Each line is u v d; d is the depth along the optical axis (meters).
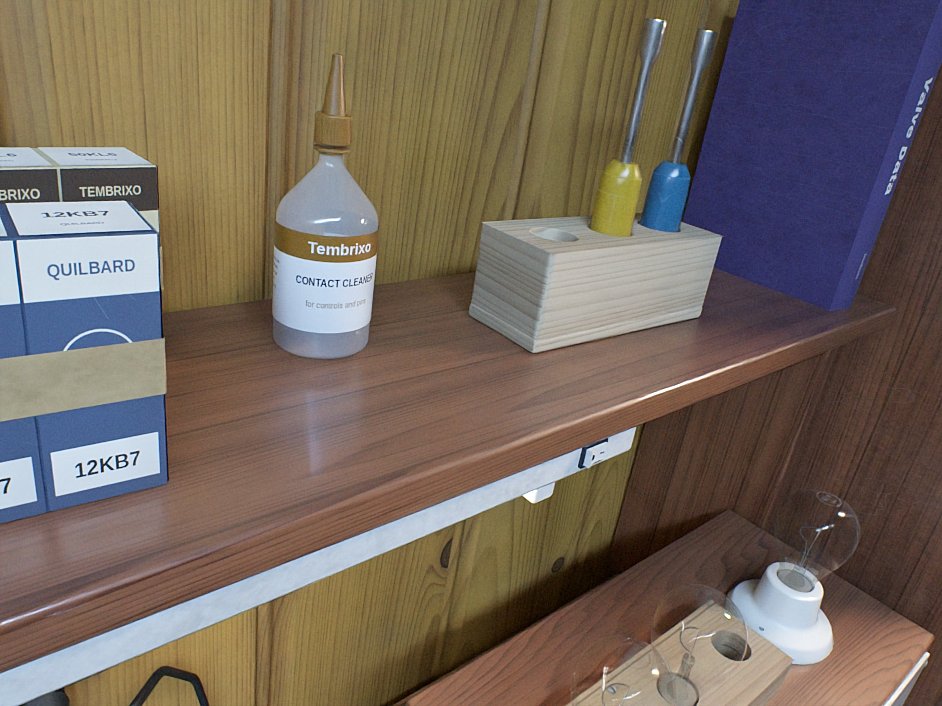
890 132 0.523
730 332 0.497
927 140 0.603
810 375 0.669
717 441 0.757
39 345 0.214
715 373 0.429
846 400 0.691
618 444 0.400
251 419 0.308
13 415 0.217
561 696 0.497
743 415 0.729
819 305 0.584
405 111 0.456
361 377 0.358
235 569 0.242
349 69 0.420
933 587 0.657
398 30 0.430
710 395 0.435
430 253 0.517
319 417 0.317
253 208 0.415
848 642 0.583
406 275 0.511
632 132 0.434
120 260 0.218
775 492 0.716
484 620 0.776
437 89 0.465
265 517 0.250
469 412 0.340
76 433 0.232
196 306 0.416
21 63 0.318
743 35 0.598
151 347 0.234
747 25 0.594
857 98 0.537
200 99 0.372
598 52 0.547
